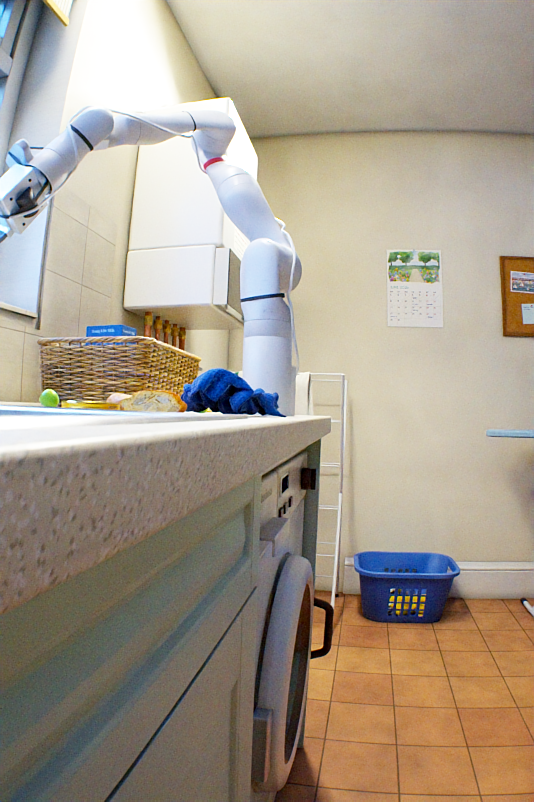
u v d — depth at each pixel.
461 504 2.202
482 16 1.434
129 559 0.227
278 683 0.623
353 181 2.394
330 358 2.381
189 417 0.334
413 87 1.956
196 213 1.330
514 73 1.730
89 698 0.186
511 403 2.171
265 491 0.640
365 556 2.194
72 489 0.122
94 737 0.186
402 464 2.278
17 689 0.147
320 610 2.072
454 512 2.208
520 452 2.150
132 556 0.230
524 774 0.895
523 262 2.174
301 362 2.412
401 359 2.303
